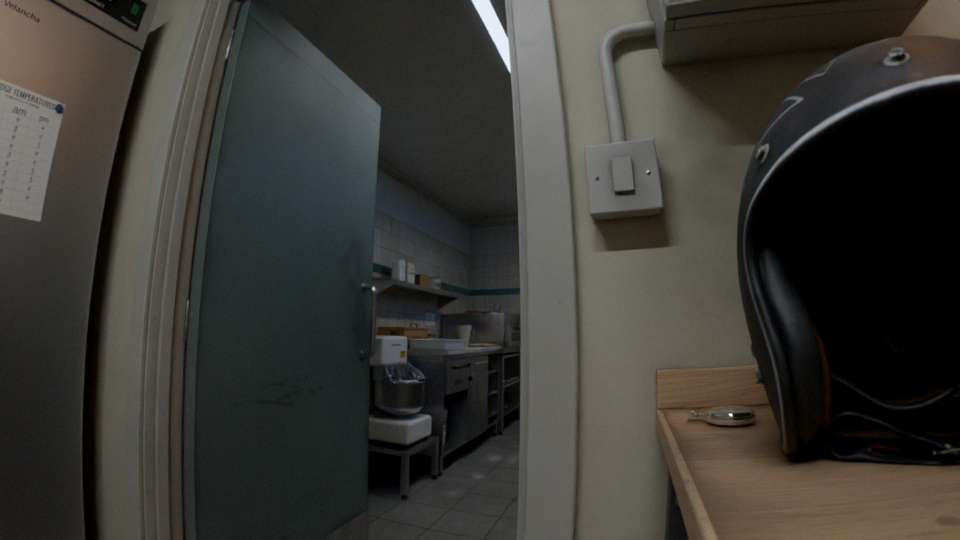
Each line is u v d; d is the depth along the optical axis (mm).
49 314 814
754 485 187
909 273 256
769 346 210
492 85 2626
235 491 986
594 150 512
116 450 872
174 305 939
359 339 1628
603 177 501
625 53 556
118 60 1003
